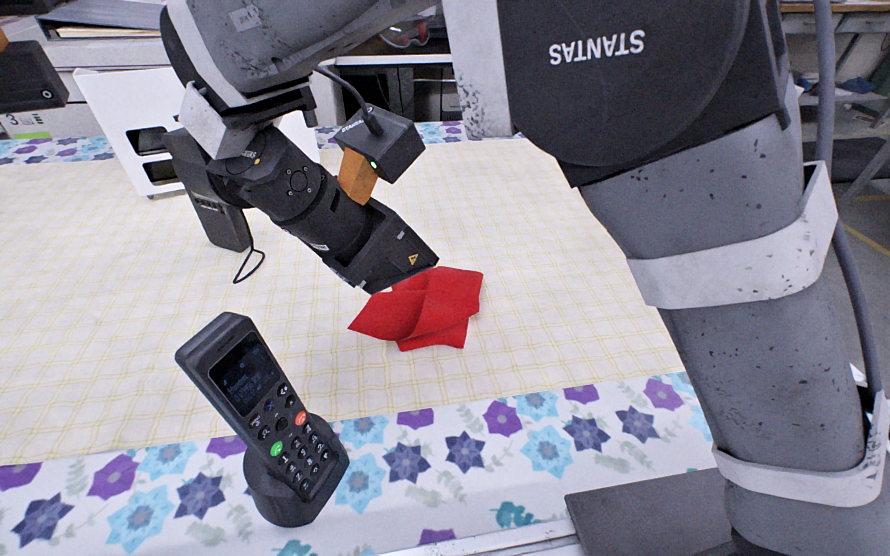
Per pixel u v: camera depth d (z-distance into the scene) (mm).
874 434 154
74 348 468
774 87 99
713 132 111
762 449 162
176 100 626
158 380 438
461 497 358
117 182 749
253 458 328
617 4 96
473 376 452
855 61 3676
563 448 394
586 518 315
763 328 135
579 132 117
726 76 103
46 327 490
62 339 477
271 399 281
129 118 615
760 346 139
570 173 141
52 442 386
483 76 124
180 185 704
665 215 129
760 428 157
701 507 323
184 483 362
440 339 472
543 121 121
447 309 496
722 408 162
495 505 354
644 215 132
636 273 152
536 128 124
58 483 359
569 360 471
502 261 604
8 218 656
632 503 324
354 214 347
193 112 259
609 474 376
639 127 107
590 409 426
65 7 935
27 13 340
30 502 347
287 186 286
